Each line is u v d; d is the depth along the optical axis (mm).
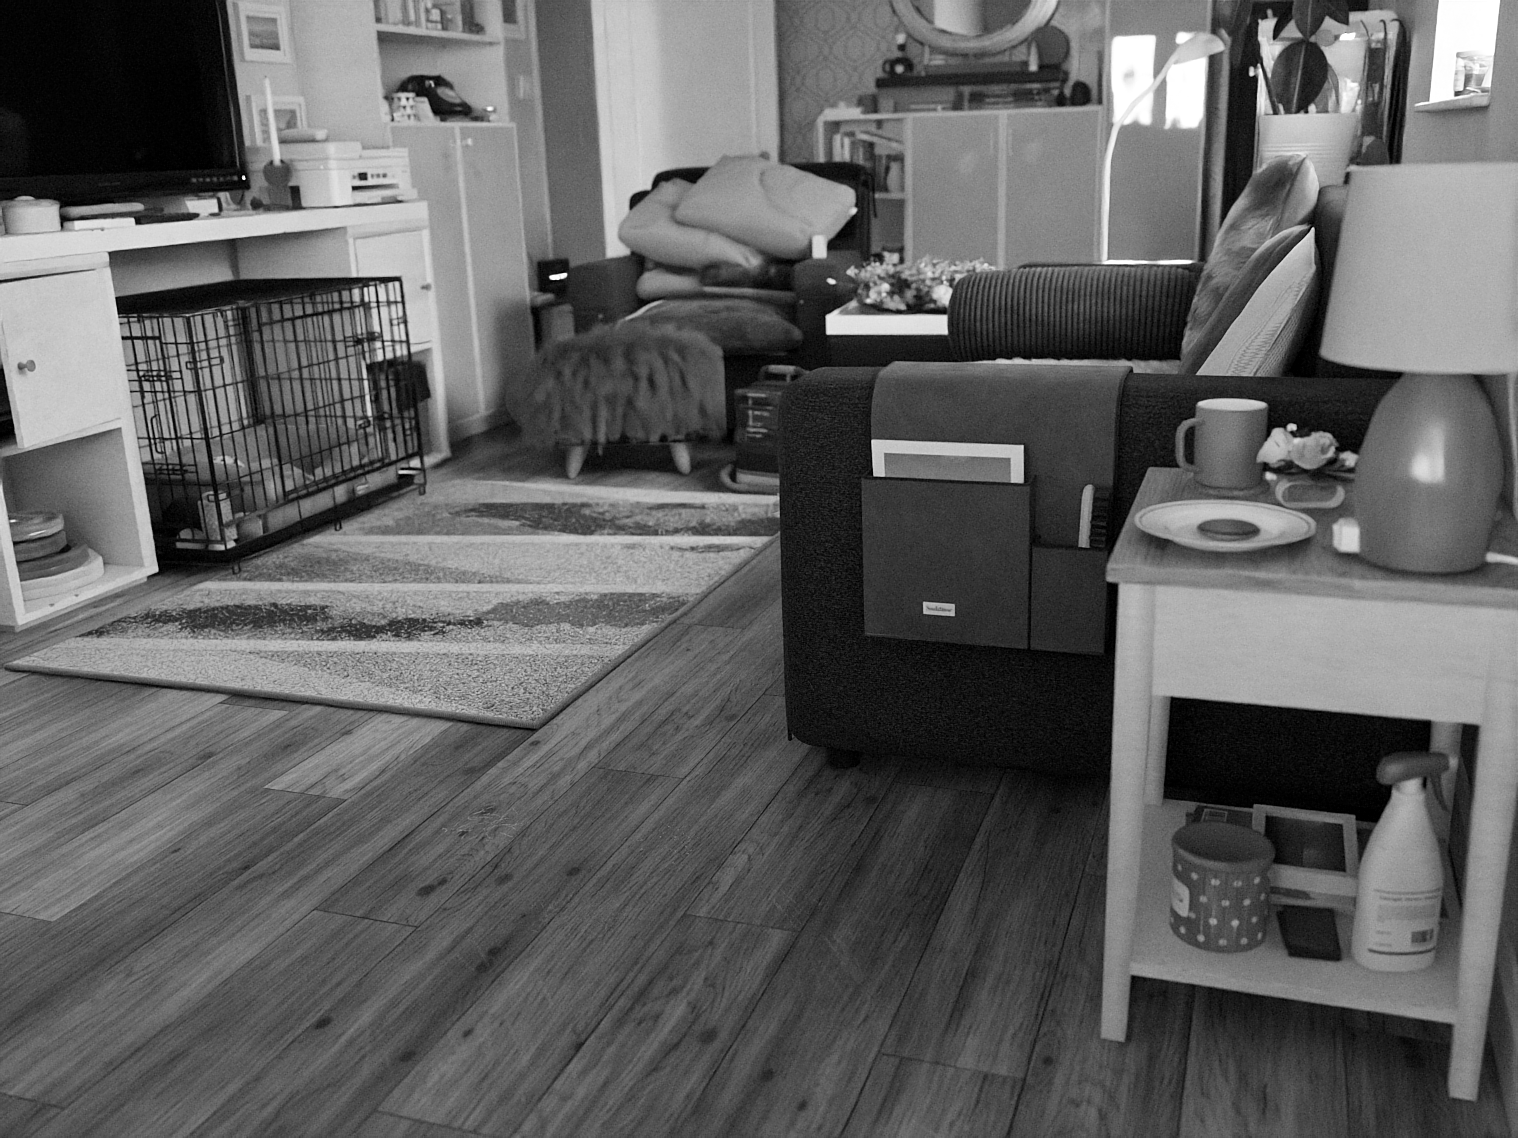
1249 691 1423
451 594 3209
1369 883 1497
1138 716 1464
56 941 1851
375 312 4190
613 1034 1619
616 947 1795
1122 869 1517
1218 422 1652
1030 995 1667
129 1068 1586
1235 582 1382
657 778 2271
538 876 1977
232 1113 1506
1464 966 1425
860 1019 1632
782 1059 1566
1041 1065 1542
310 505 3731
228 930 1864
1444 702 1365
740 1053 1578
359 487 3857
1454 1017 1447
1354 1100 1471
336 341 4129
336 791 2262
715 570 3326
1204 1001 1646
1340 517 1559
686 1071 1550
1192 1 5529
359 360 4126
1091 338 3408
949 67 5965
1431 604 1344
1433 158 3048
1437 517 1327
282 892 1956
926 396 1996
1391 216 1259
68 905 1940
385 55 4812
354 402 4190
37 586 3171
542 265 5541
